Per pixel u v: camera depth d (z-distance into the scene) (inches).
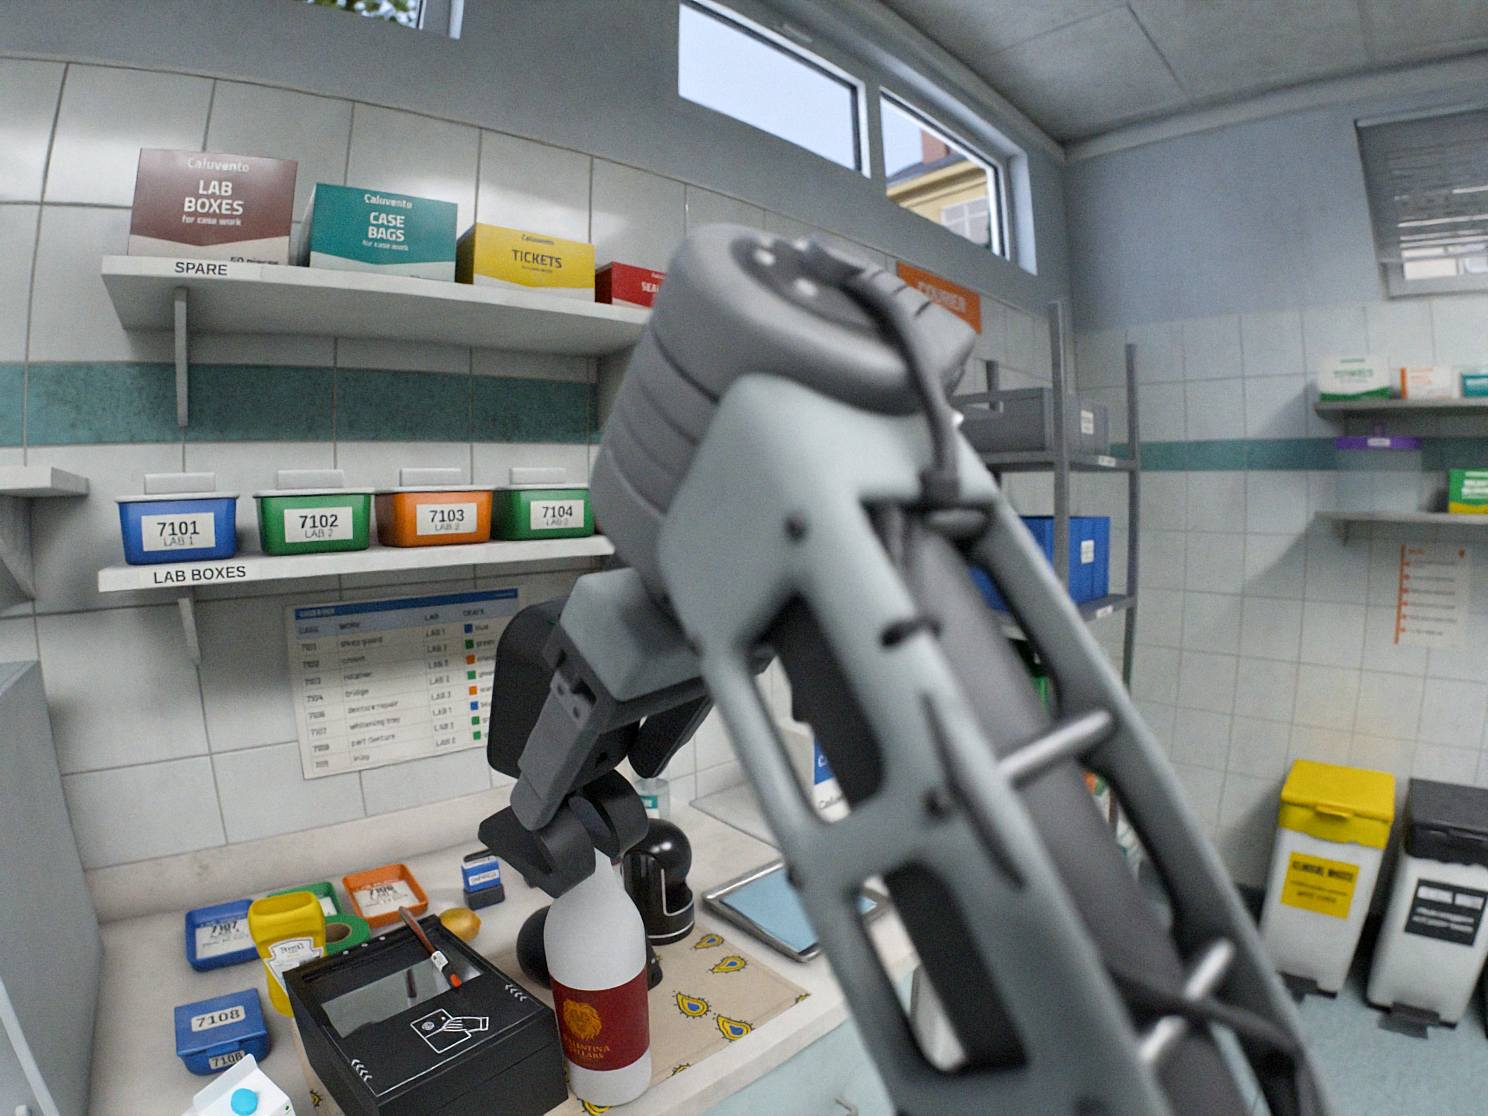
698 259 5.94
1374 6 46.32
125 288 21.25
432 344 37.12
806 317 5.80
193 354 28.73
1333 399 62.24
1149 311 84.24
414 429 36.84
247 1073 14.97
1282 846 62.37
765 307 5.62
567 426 43.19
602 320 34.49
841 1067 28.56
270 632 32.17
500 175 38.74
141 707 27.79
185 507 23.72
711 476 6.07
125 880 26.36
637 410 6.75
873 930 30.46
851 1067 29.10
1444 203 54.66
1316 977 58.25
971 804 4.07
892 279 9.10
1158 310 83.27
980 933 3.99
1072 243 91.32
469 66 36.49
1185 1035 3.88
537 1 38.75
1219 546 80.08
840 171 62.46
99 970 21.69
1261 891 75.29
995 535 6.41
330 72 31.21
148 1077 17.21
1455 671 58.26
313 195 25.78
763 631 6.05
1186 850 4.94
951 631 5.33
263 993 23.31
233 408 30.33
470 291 29.46
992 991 4.31
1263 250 71.63
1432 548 60.05
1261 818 76.02
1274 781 74.95
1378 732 65.12
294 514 26.76
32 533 24.13
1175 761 85.29
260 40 28.35
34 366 23.61
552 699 12.00
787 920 31.33
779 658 6.20
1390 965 52.13
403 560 28.34
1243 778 78.06
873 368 5.78
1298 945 60.19
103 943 23.56
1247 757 77.72
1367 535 65.89
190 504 23.84
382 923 29.32
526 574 41.98
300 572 25.47
